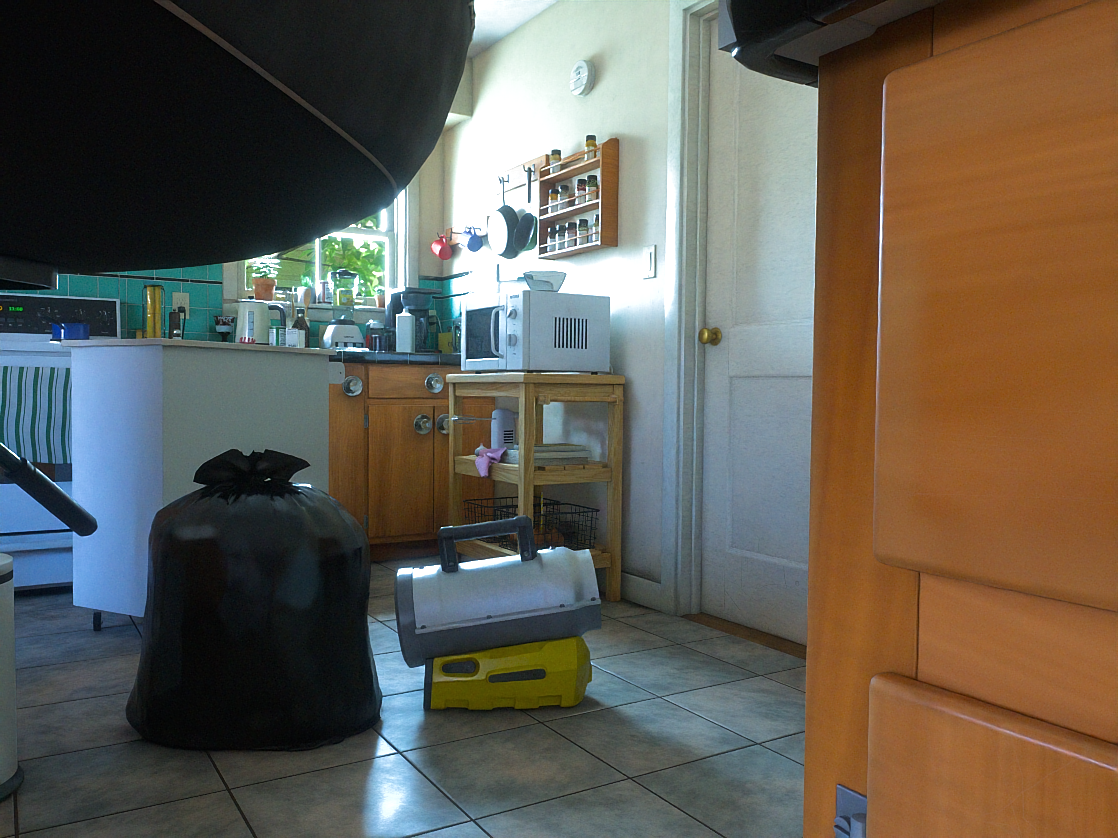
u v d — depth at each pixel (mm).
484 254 4289
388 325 4396
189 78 250
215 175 305
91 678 2363
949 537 229
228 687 1867
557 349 3163
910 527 238
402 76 357
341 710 1969
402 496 3965
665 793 1726
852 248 267
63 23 205
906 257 239
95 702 2185
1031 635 222
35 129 233
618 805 1674
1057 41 204
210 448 2769
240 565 1862
